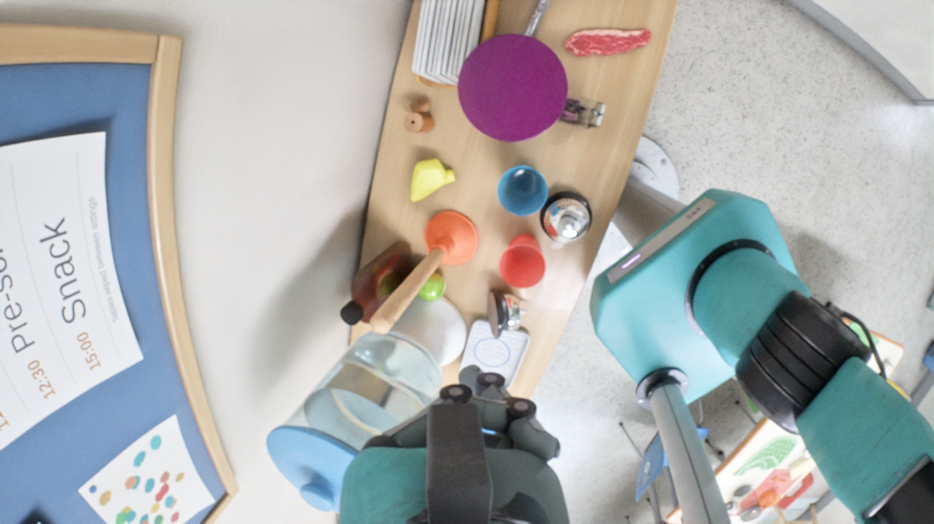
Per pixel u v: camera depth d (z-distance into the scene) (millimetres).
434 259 495
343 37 388
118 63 137
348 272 670
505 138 363
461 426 81
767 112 986
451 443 75
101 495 157
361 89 486
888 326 1039
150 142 183
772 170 1049
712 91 1026
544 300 621
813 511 1444
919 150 753
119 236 179
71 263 141
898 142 796
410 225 630
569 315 620
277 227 403
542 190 515
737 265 345
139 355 205
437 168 547
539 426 120
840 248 1040
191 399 281
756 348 266
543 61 328
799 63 877
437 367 533
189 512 276
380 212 634
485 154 560
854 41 715
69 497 124
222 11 208
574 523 1954
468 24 391
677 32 988
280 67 307
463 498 62
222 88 246
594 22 453
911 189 824
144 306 215
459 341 661
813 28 803
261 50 271
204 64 216
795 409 206
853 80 807
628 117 491
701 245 391
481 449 73
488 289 638
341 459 311
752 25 891
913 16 374
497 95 350
